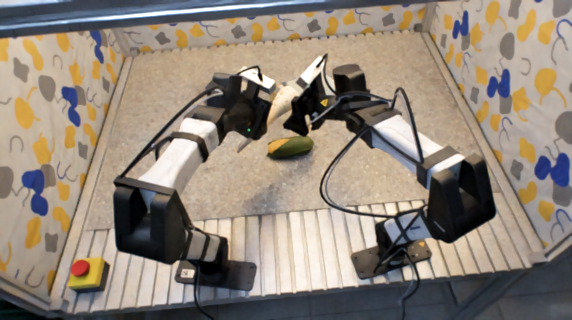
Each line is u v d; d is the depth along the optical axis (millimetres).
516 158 1020
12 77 851
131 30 1436
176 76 1403
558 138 855
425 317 1612
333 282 900
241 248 964
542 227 937
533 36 906
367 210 1020
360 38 1509
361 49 1463
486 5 1095
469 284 1692
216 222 1014
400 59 1416
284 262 936
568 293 1649
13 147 835
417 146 580
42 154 934
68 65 1087
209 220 1019
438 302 1648
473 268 908
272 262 938
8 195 806
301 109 817
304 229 1005
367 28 1521
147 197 571
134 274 931
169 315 1657
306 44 1497
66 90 1065
